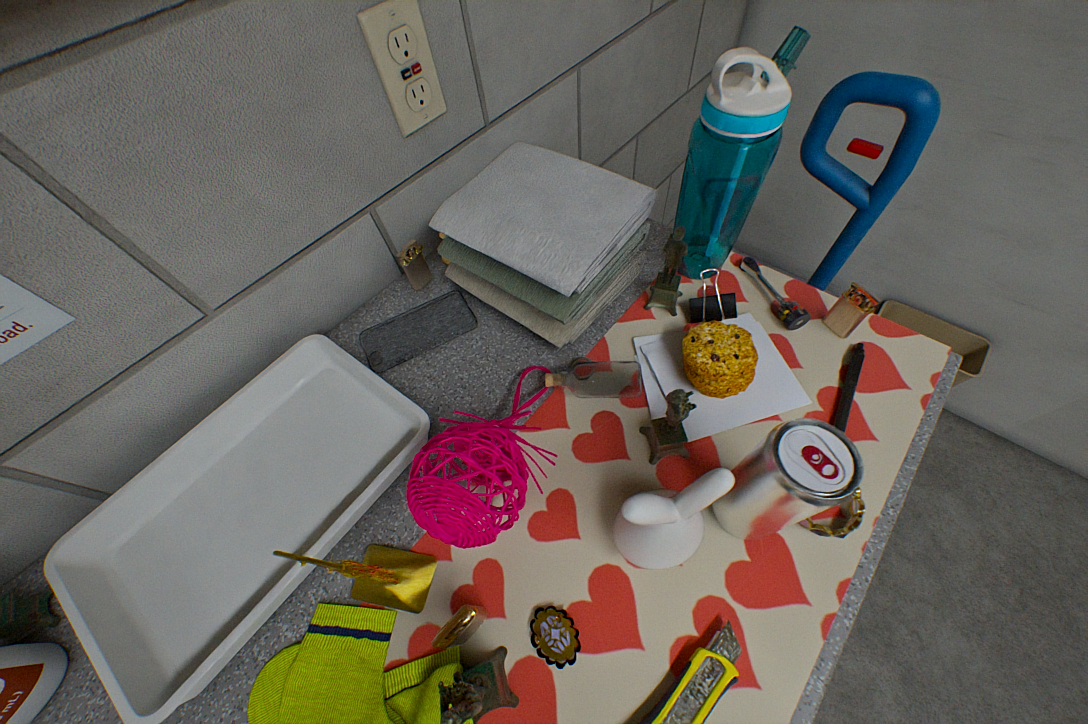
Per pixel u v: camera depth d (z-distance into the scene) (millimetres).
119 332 367
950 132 891
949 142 903
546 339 478
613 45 673
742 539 370
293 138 392
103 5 270
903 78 450
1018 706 968
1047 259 932
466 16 460
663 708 304
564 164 483
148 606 377
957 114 866
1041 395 1136
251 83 348
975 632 1046
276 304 464
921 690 996
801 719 305
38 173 285
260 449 451
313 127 401
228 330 438
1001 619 1055
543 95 612
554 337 472
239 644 344
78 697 346
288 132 387
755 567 358
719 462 407
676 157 1097
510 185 472
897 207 1050
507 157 504
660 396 445
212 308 415
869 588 1111
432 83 465
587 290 447
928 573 1119
